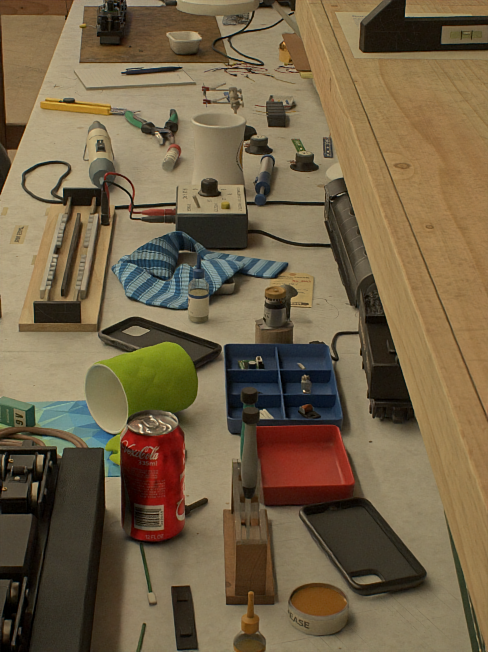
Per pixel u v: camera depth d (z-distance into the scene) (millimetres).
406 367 968
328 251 2127
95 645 1248
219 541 1403
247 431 1314
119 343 1788
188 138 2639
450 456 802
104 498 1435
